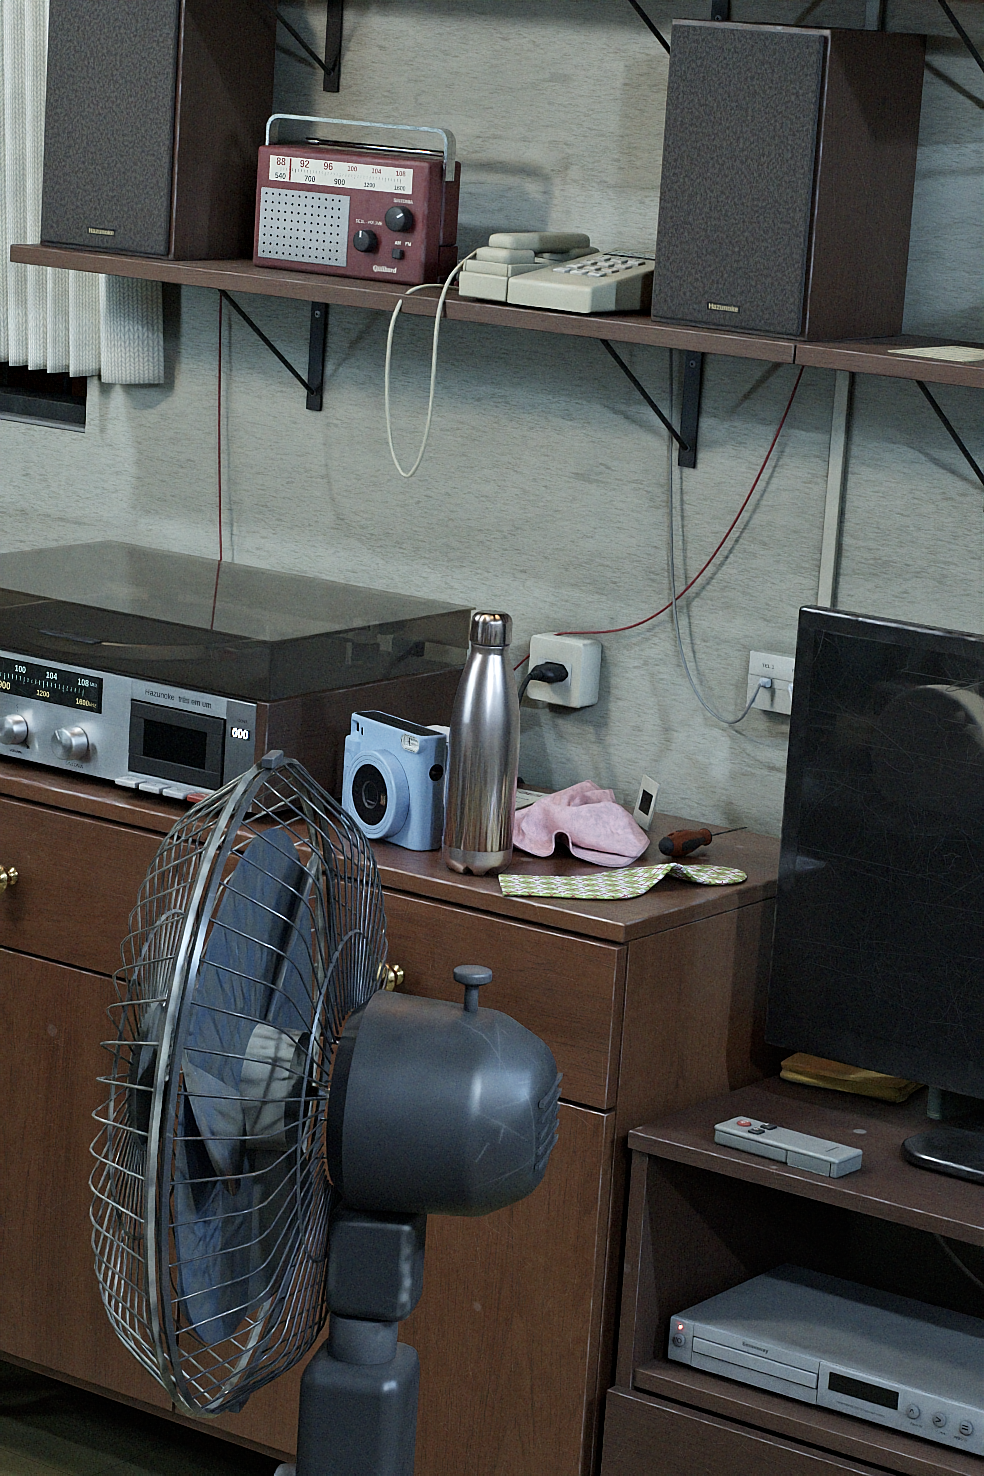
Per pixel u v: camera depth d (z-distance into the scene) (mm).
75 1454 4224
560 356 4054
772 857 3834
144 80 4075
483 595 4157
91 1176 1984
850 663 3560
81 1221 3990
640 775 4062
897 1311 3663
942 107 3740
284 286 3961
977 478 3771
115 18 4085
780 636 3933
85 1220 3987
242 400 4326
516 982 3604
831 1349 3549
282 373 4286
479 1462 3708
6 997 4014
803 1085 3739
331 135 4200
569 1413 3633
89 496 4486
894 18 3759
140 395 4418
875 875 3573
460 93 4088
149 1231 1933
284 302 4271
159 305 4350
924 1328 3621
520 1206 3636
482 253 3827
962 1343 3587
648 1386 3599
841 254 3644
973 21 3708
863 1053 3607
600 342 4020
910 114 3695
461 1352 3703
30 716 3999
